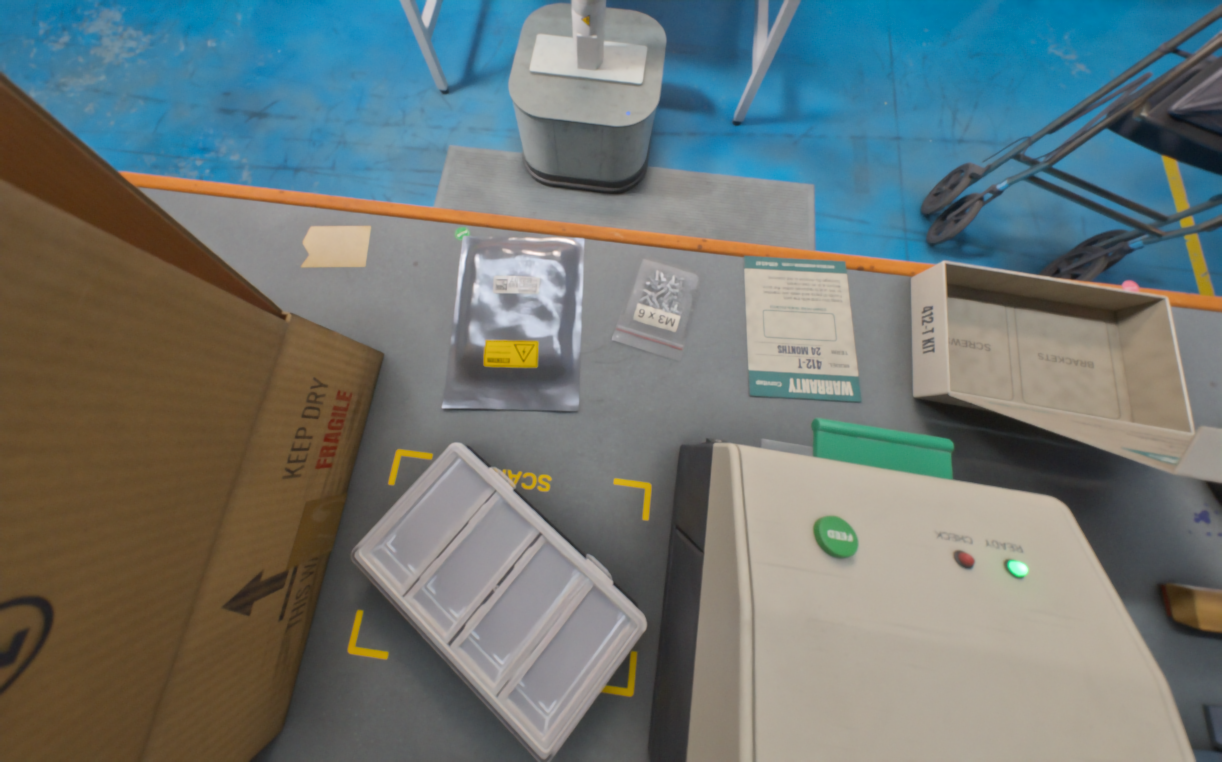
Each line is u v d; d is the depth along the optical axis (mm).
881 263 378
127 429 153
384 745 283
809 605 170
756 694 156
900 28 1565
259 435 232
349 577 311
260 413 231
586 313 366
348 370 306
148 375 157
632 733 285
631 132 1119
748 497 196
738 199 1366
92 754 162
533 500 325
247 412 219
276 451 246
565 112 1094
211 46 1548
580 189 1378
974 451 334
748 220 1346
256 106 1474
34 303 117
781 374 350
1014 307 364
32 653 132
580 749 283
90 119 1460
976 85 1493
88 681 155
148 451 163
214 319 185
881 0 1602
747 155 1415
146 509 167
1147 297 335
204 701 218
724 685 172
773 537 186
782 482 202
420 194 1377
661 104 1473
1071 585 181
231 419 208
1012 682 160
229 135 1441
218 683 225
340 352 294
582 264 378
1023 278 340
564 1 1604
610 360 355
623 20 1178
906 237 1332
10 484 119
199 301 175
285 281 375
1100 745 152
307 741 284
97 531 148
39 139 141
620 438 337
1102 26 1565
